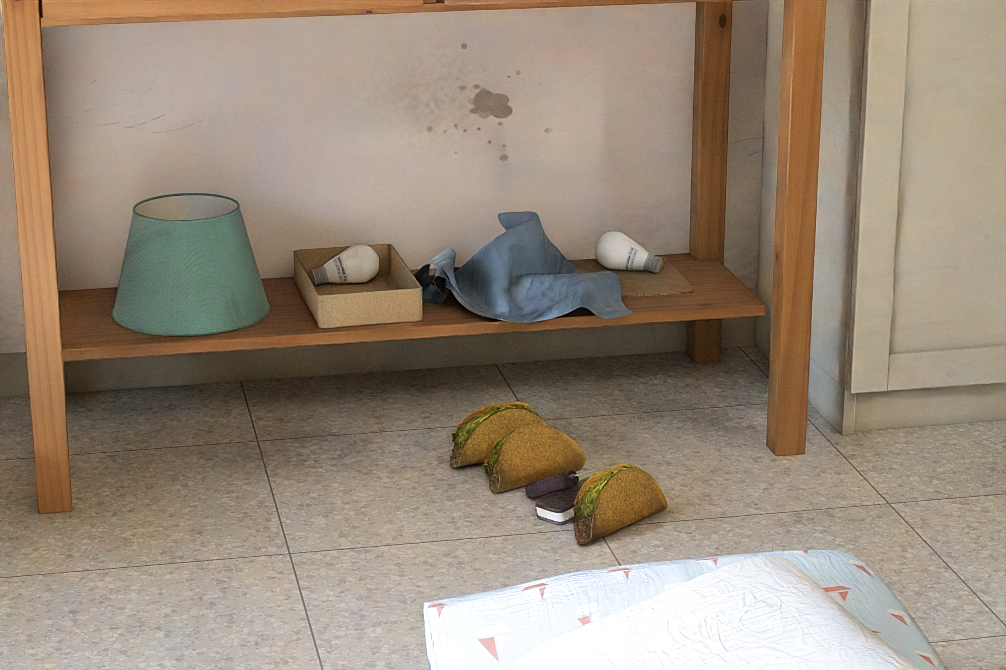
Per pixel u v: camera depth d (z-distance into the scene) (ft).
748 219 11.486
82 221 10.782
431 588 8.870
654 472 10.037
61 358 9.380
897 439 10.425
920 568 9.049
